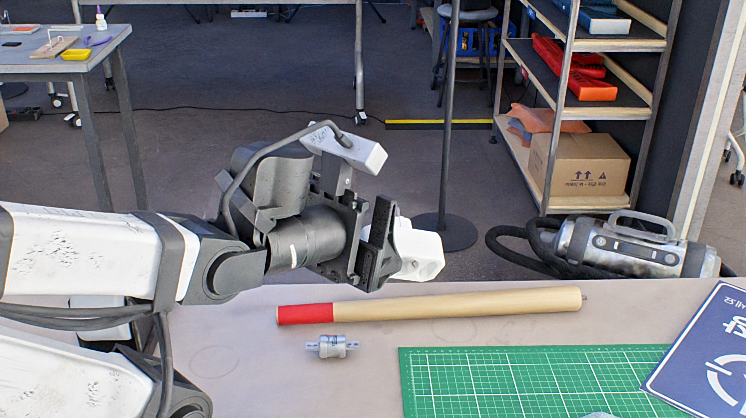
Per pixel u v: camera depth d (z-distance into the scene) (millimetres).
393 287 964
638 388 786
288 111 3532
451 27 2107
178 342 855
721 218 2599
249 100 3690
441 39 4072
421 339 866
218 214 595
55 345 487
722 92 1963
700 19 1990
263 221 568
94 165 2001
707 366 817
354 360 830
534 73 2527
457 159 3046
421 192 2763
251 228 572
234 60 4335
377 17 5384
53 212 450
